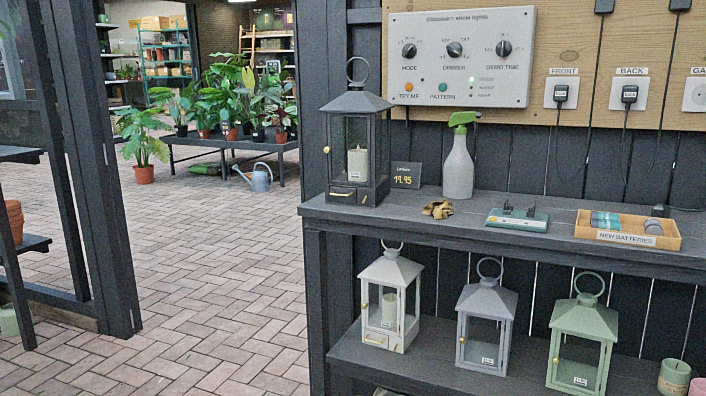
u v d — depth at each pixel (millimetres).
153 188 5414
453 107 1447
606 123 1291
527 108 1363
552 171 1428
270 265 3346
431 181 1592
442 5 1384
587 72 1278
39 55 2202
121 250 2400
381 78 1579
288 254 3531
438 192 1471
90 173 2241
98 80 2160
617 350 1487
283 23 11647
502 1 1317
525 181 1468
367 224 1277
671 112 1224
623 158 1342
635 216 1147
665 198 1325
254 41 12079
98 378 2183
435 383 1335
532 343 1512
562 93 1279
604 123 1293
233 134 5574
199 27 10483
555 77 1304
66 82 2146
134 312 2487
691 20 1158
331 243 1786
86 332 2556
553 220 1207
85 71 2109
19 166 6684
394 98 1453
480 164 1510
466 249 1202
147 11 13264
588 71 1276
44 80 2235
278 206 4681
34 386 2137
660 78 1215
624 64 1239
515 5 1306
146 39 13538
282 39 11486
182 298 2909
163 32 13179
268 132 6214
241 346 2409
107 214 2287
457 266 1634
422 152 1579
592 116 1300
